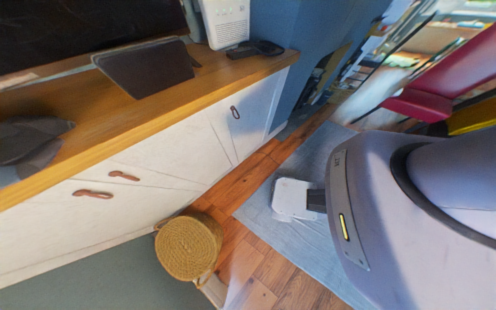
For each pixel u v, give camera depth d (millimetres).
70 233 321
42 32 192
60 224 283
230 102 390
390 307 94
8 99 282
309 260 776
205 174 699
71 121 219
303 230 867
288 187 803
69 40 214
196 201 988
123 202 381
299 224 888
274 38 459
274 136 1368
